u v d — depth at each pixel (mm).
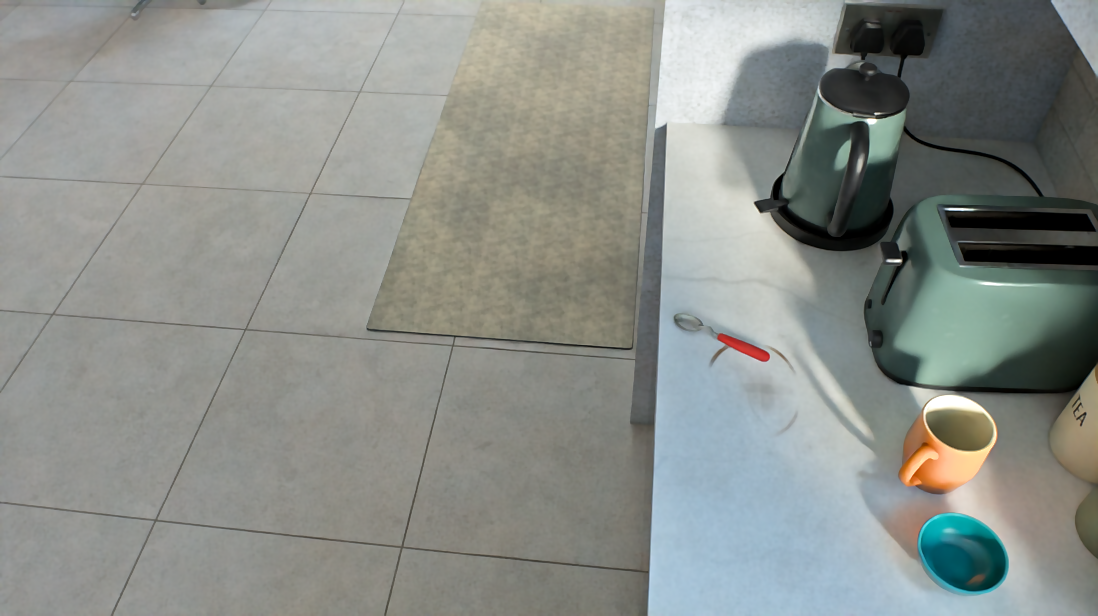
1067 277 890
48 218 2689
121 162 2882
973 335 941
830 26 1256
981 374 989
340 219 2647
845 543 892
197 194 2751
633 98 3055
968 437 928
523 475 2001
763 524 910
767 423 999
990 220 976
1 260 2558
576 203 2663
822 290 1145
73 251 2577
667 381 1046
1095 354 957
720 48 1306
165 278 2486
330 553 1875
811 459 964
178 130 3002
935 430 952
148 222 2661
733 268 1178
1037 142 1347
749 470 956
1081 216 962
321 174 2805
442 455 2044
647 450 1816
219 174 2820
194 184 2787
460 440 2073
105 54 3384
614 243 2533
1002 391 1010
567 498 1956
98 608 1795
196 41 3431
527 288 2414
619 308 2352
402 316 2351
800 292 1144
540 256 2502
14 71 3319
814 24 1257
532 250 2521
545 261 2487
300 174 2808
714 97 1373
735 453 972
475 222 2613
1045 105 1308
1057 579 857
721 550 891
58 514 1954
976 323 927
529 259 2495
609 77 3154
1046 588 851
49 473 2031
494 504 1950
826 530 903
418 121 2999
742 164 1336
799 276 1164
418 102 3081
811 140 1131
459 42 3365
